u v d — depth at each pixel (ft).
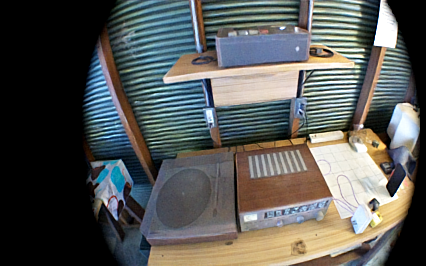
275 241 2.171
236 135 3.973
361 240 2.074
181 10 2.505
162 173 4.312
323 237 2.156
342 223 2.270
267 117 3.796
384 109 4.129
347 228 2.206
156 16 2.478
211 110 3.037
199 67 1.974
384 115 4.253
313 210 2.196
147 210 5.088
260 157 2.691
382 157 3.154
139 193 4.608
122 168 3.232
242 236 2.241
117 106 2.860
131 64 2.792
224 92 2.951
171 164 4.166
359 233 2.127
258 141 4.147
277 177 2.387
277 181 2.336
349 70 3.442
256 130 3.958
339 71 3.424
